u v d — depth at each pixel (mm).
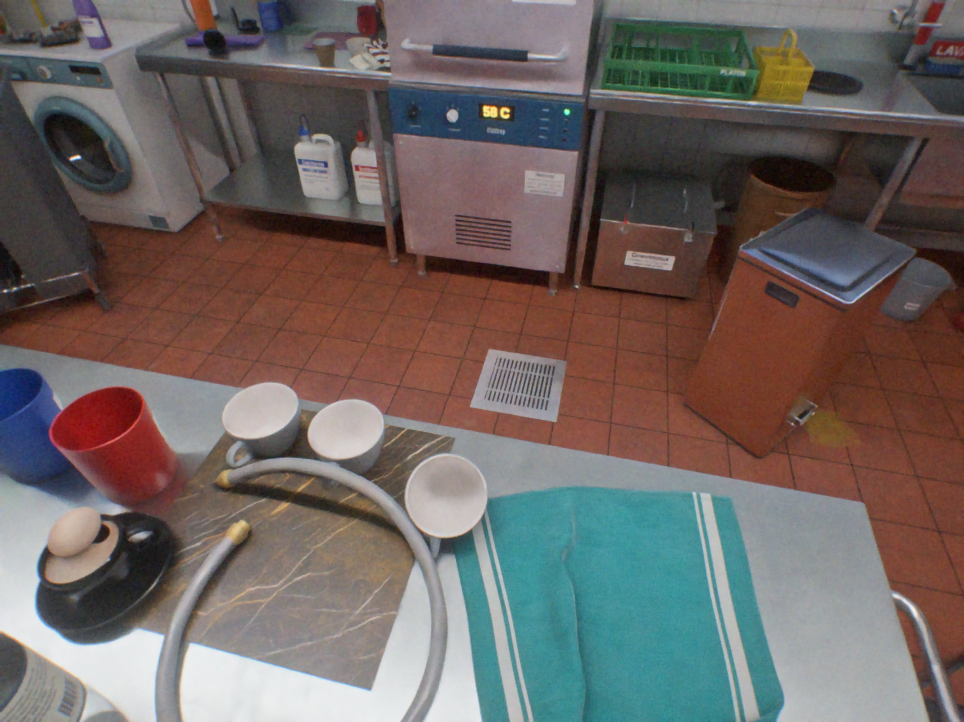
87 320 2390
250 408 795
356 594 647
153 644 610
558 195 2140
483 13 1795
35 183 2053
